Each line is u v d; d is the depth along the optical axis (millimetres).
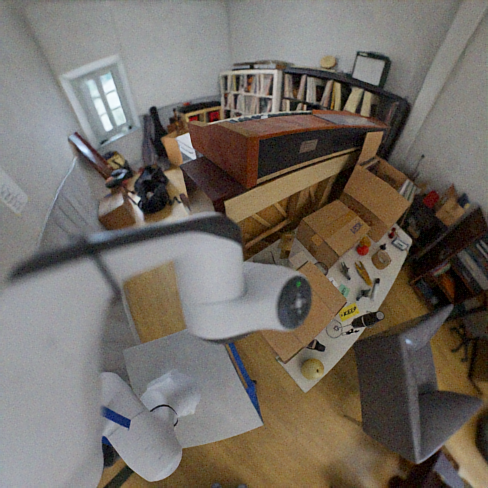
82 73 1006
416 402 312
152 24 911
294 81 1341
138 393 422
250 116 602
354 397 840
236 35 1492
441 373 715
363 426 515
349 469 456
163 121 2438
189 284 182
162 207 1958
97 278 71
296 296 184
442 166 805
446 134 620
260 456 632
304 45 1072
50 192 704
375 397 524
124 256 91
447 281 947
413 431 238
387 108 975
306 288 194
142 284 1428
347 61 913
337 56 940
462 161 602
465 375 592
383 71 635
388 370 507
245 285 218
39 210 558
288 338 412
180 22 1058
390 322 1153
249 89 1844
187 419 387
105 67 1200
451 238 890
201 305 179
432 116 642
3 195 284
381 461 428
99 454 70
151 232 115
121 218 1691
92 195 1532
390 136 970
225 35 1537
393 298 1280
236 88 1995
